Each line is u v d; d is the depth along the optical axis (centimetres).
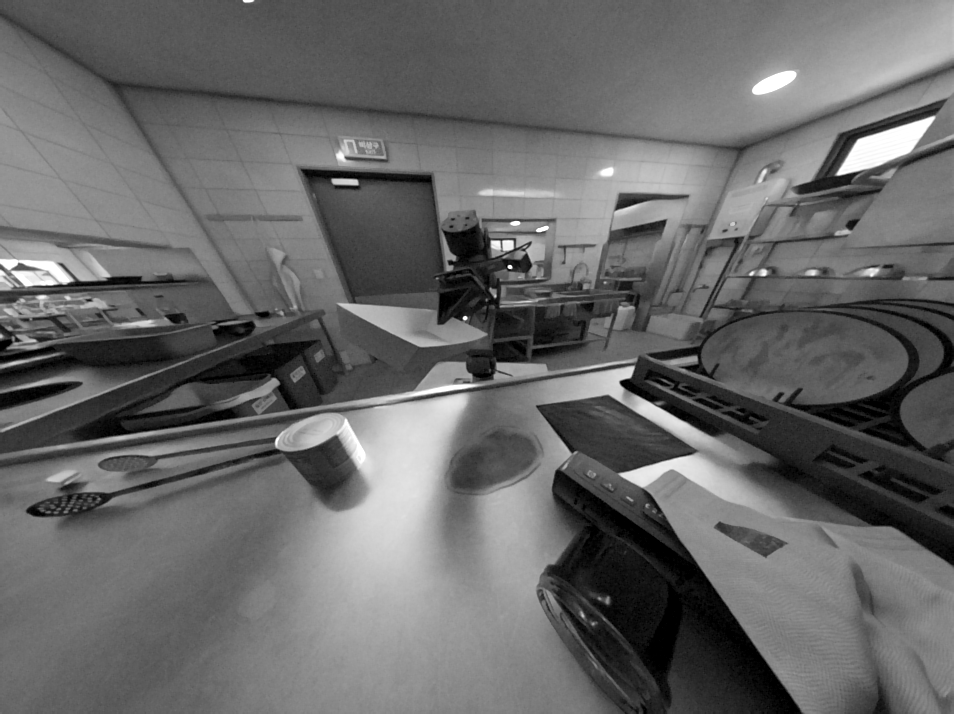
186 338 84.6
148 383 64.7
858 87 148.6
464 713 13.8
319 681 15.2
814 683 11.6
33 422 45.5
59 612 18.9
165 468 33.3
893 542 20.8
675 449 32.5
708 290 271.4
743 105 161.2
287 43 105.6
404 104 146.5
